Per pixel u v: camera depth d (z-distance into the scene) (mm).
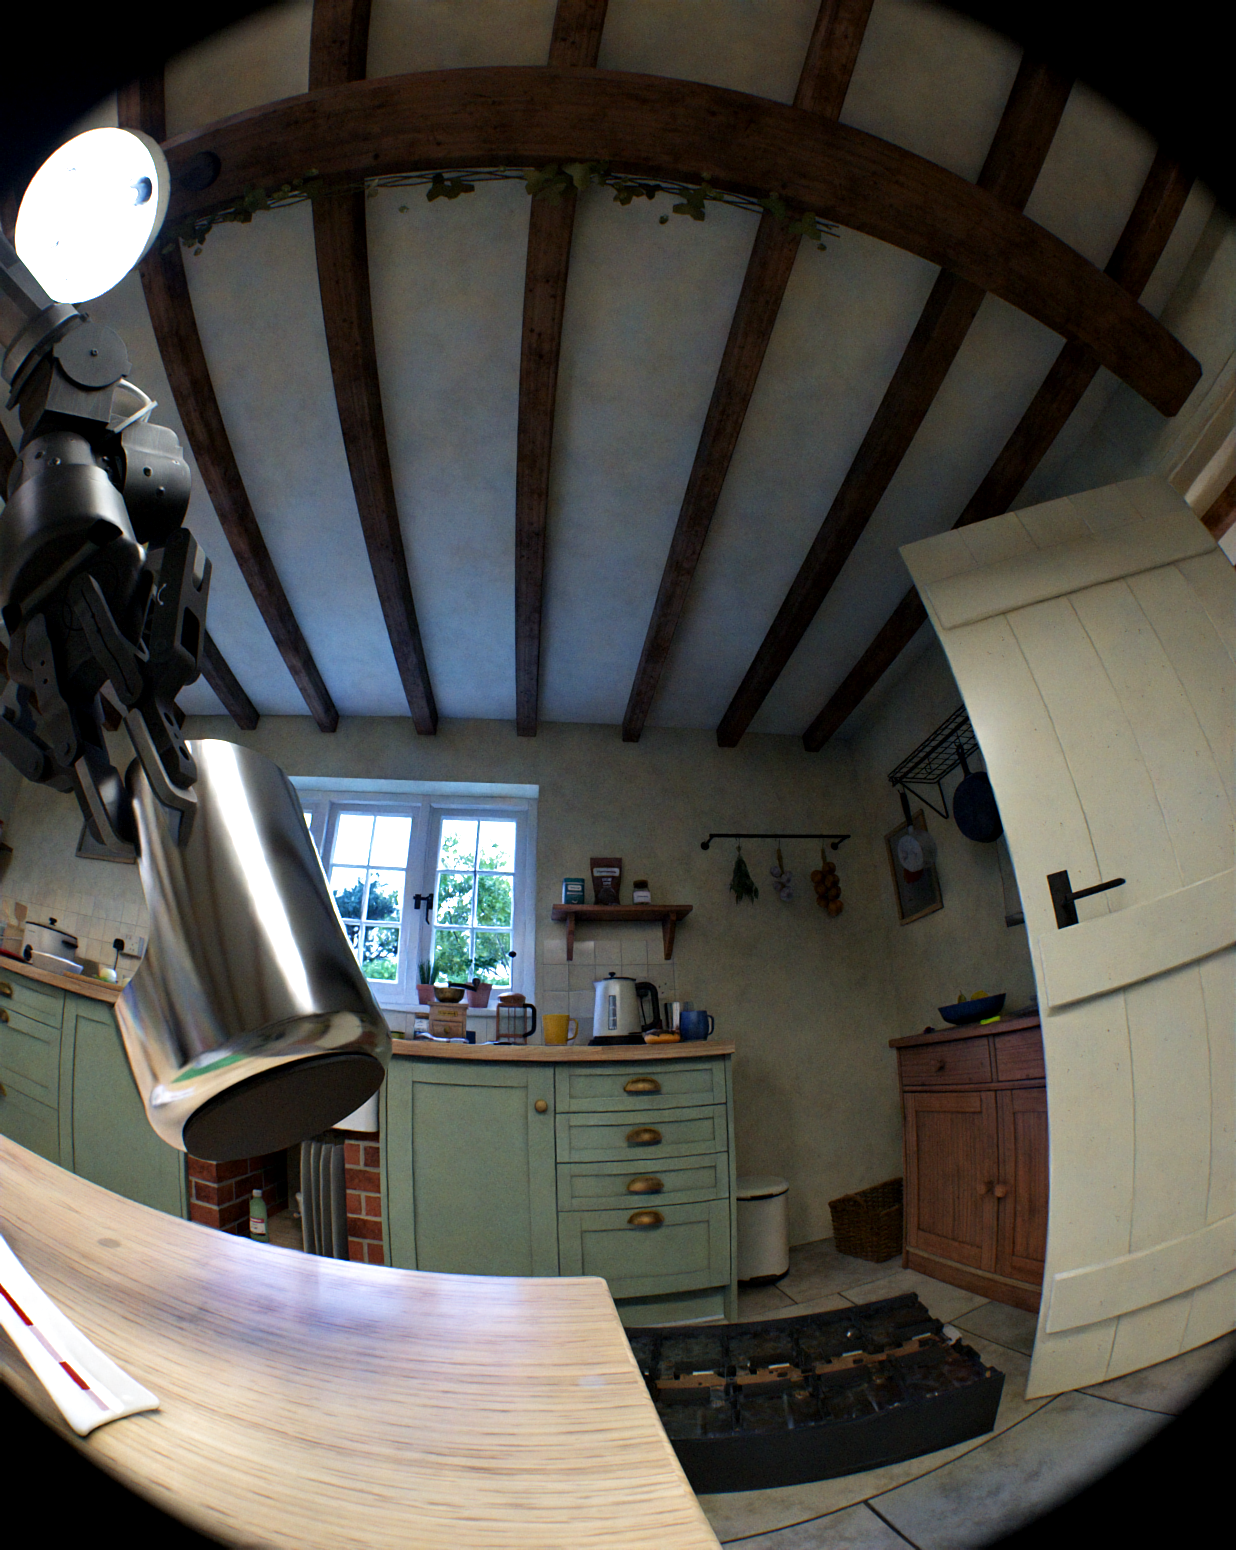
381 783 2376
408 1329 147
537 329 968
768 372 1131
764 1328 887
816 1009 2136
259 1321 121
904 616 1839
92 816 145
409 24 277
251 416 1112
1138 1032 627
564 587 1833
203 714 2349
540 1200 1244
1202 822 659
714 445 1253
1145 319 547
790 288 916
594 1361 135
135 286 645
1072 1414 271
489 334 1034
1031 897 841
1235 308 355
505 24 321
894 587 1799
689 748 2605
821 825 2518
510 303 966
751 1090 1964
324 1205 1146
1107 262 572
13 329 104
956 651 1083
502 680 2286
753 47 367
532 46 383
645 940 2180
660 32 354
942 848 1984
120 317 701
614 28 348
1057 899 807
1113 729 827
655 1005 1742
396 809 2467
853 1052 2065
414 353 1054
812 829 2502
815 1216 1737
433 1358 128
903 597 1841
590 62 402
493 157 523
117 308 674
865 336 1001
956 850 1897
